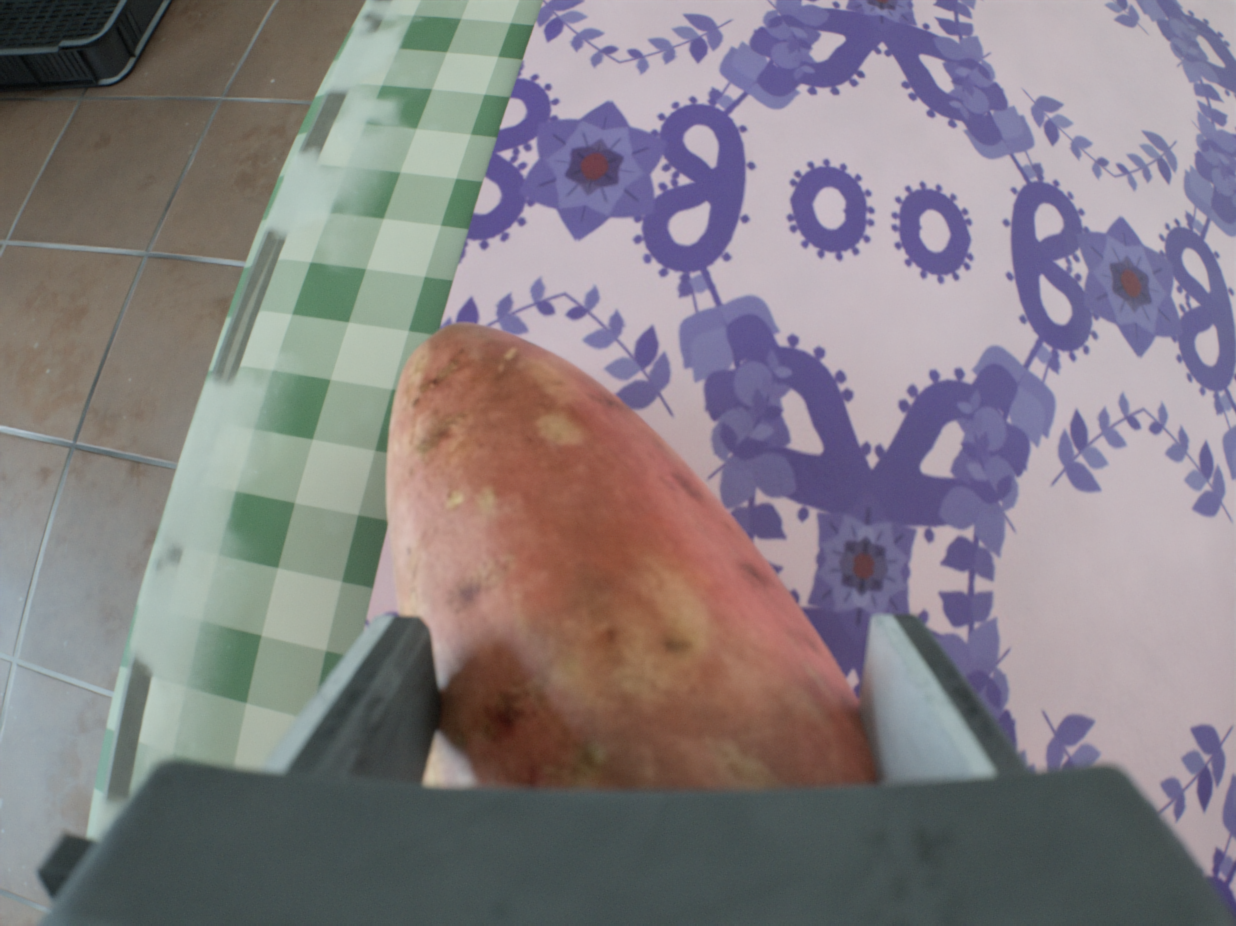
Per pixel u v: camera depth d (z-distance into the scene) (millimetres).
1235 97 287
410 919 56
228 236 1114
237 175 1148
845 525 220
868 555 218
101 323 1065
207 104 1193
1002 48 281
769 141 259
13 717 890
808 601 213
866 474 225
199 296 1082
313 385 228
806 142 259
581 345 233
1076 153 266
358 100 260
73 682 912
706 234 246
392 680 115
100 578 955
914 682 109
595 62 266
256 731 198
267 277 239
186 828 63
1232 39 300
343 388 228
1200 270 254
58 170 1150
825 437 227
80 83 1199
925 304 242
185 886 57
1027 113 271
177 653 203
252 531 214
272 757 91
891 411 231
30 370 1039
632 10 276
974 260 248
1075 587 217
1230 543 223
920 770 104
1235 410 238
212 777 70
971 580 217
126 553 967
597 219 246
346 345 232
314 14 1259
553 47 268
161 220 1121
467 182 251
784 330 237
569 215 246
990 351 238
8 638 922
